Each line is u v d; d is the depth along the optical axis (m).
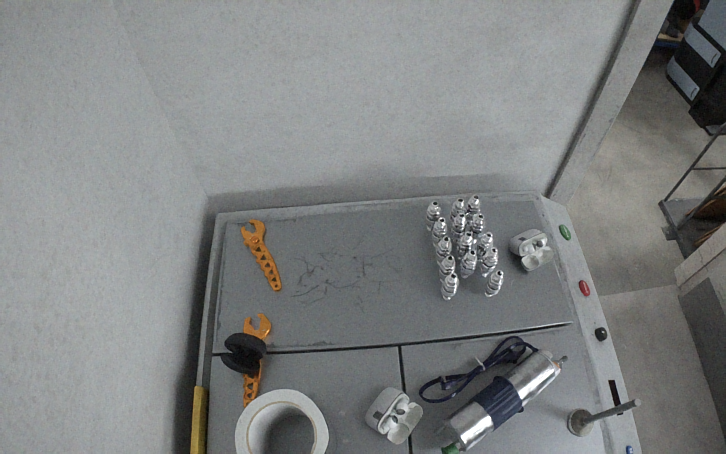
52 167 0.347
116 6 0.449
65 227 0.366
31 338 0.299
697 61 2.225
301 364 0.575
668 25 2.440
